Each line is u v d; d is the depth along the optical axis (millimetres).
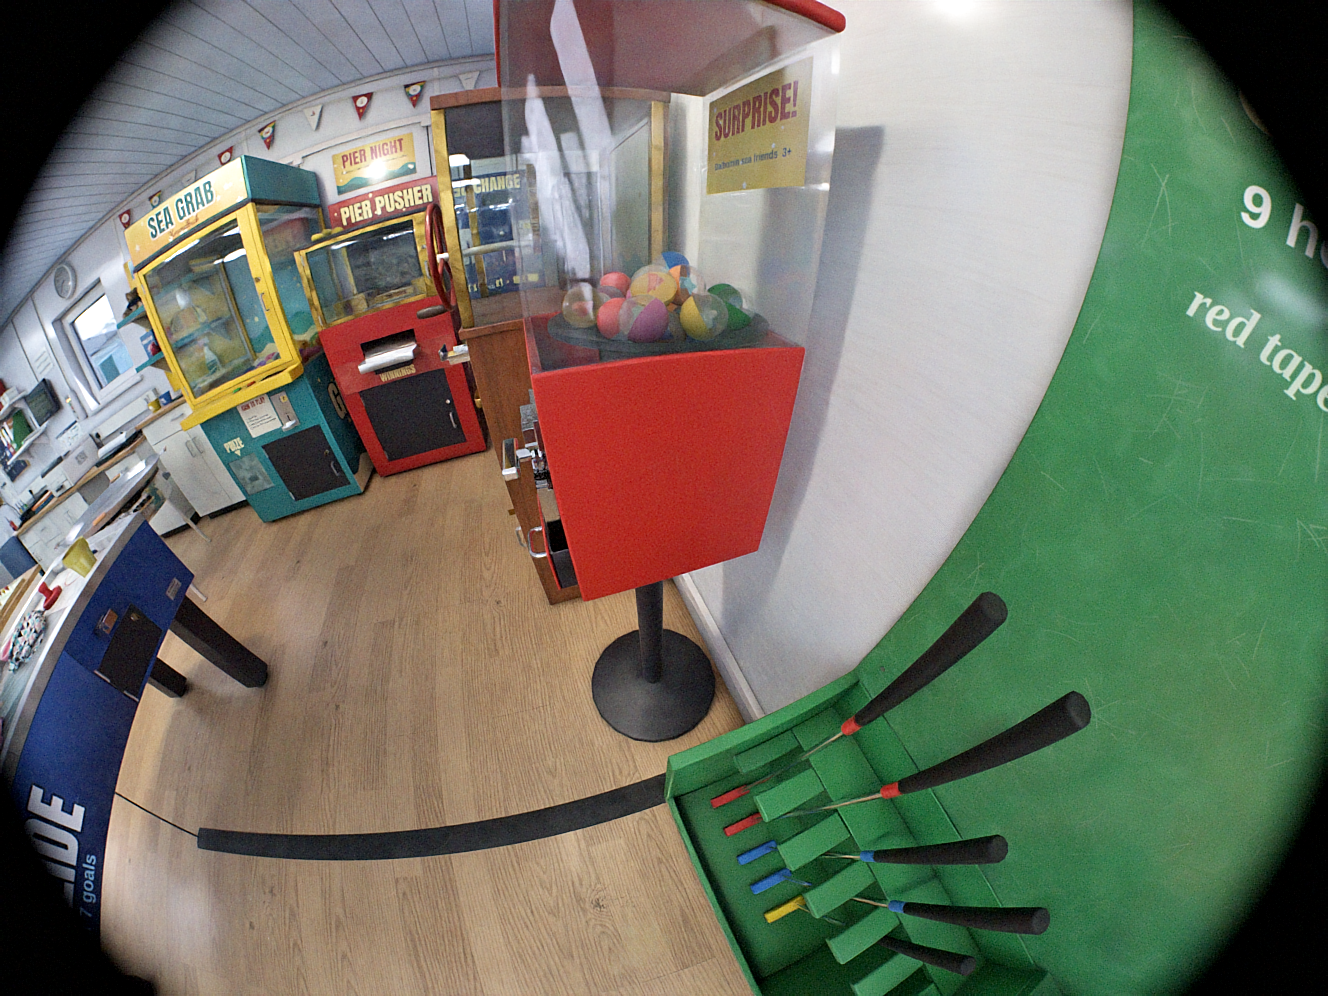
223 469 1382
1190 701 75
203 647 614
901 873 304
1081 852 122
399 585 1277
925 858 198
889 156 214
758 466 409
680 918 559
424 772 780
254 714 756
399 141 1115
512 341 670
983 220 172
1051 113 79
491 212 1422
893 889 289
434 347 1519
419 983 335
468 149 576
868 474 389
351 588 1242
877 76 170
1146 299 85
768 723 412
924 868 301
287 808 574
